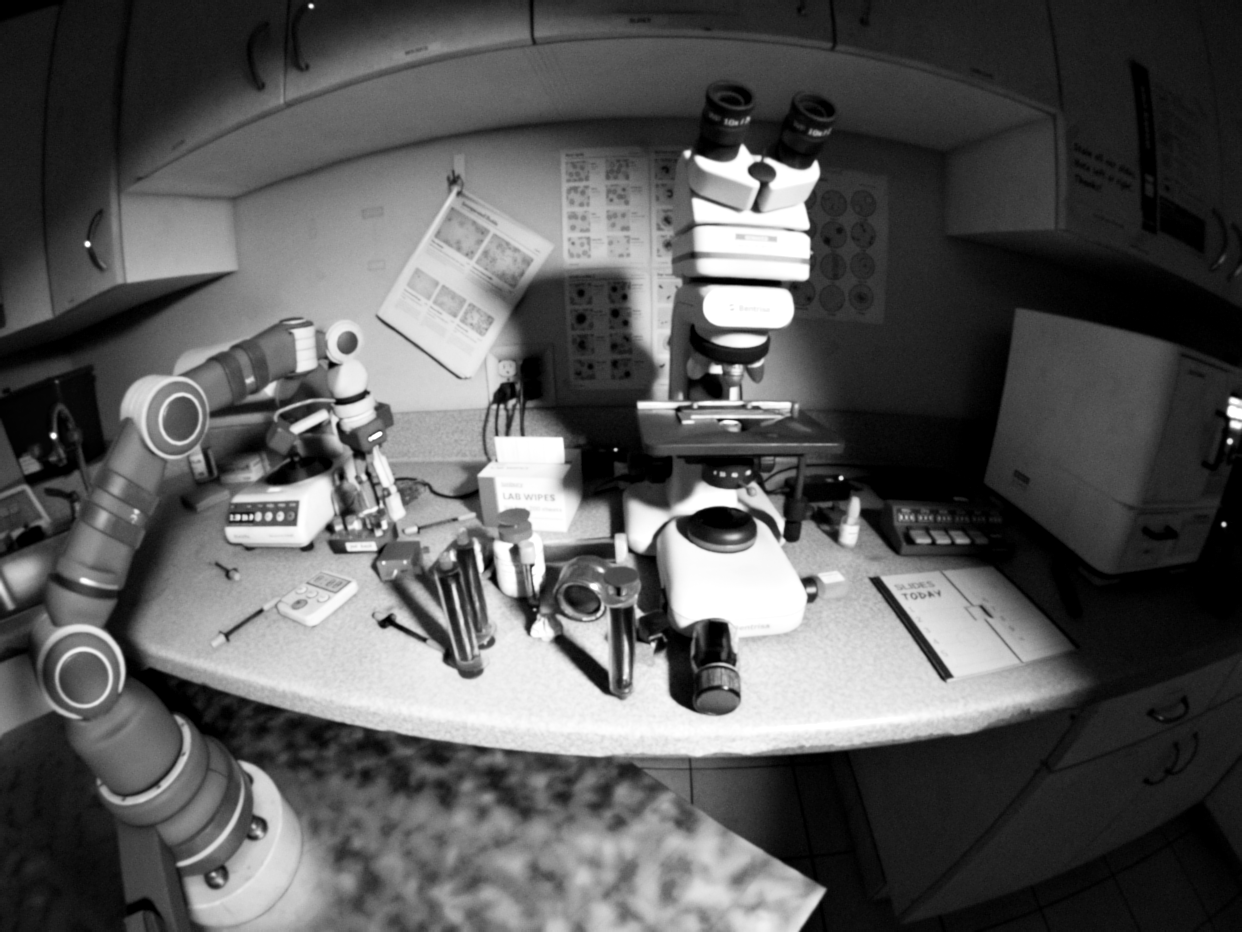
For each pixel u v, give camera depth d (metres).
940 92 0.407
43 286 0.500
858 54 0.371
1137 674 0.319
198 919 0.224
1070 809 0.481
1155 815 0.559
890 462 0.872
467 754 0.455
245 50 0.371
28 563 0.609
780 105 0.571
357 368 0.427
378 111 0.525
